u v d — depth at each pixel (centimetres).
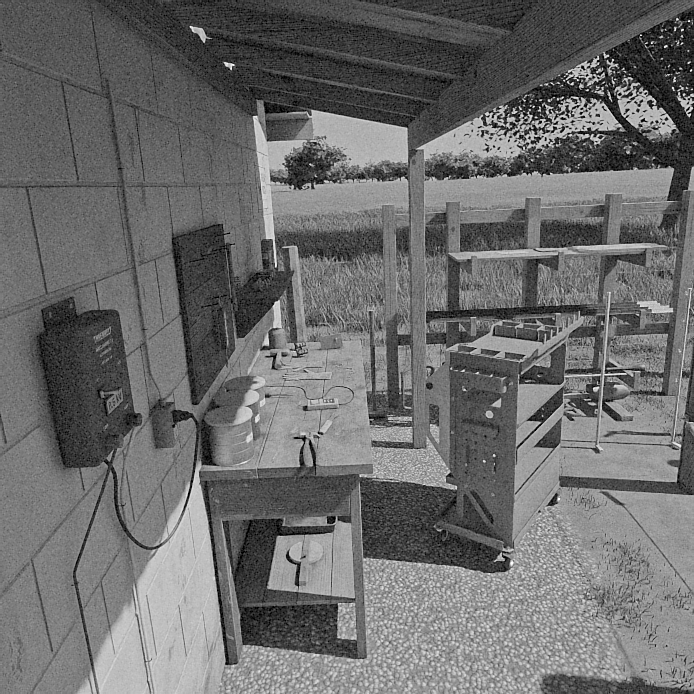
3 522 87.1
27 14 100.1
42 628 96.2
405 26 167.7
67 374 99.0
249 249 315.4
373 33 181.8
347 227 2063.6
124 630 129.2
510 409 244.8
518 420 254.6
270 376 288.7
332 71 229.9
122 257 137.4
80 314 112.0
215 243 225.6
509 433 247.8
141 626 139.0
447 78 227.7
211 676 199.4
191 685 176.2
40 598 96.4
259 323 340.3
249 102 312.9
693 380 309.0
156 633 148.6
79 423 101.5
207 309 208.3
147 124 159.2
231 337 247.7
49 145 105.7
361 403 247.3
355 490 200.1
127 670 129.7
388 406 462.8
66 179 111.6
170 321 172.8
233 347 250.9
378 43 177.6
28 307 96.7
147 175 157.4
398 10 127.2
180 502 173.5
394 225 424.3
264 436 218.9
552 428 304.1
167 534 161.6
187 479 181.7
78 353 98.4
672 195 1442.5
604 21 83.4
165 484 160.8
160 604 152.5
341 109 335.7
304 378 281.1
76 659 107.2
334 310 771.5
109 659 121.0
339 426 224.7
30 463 95.0
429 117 254.3
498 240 1372.1
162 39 163.4
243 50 227.8
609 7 81.7
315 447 203.8
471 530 273.1
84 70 121.4
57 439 103.9
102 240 126.6
